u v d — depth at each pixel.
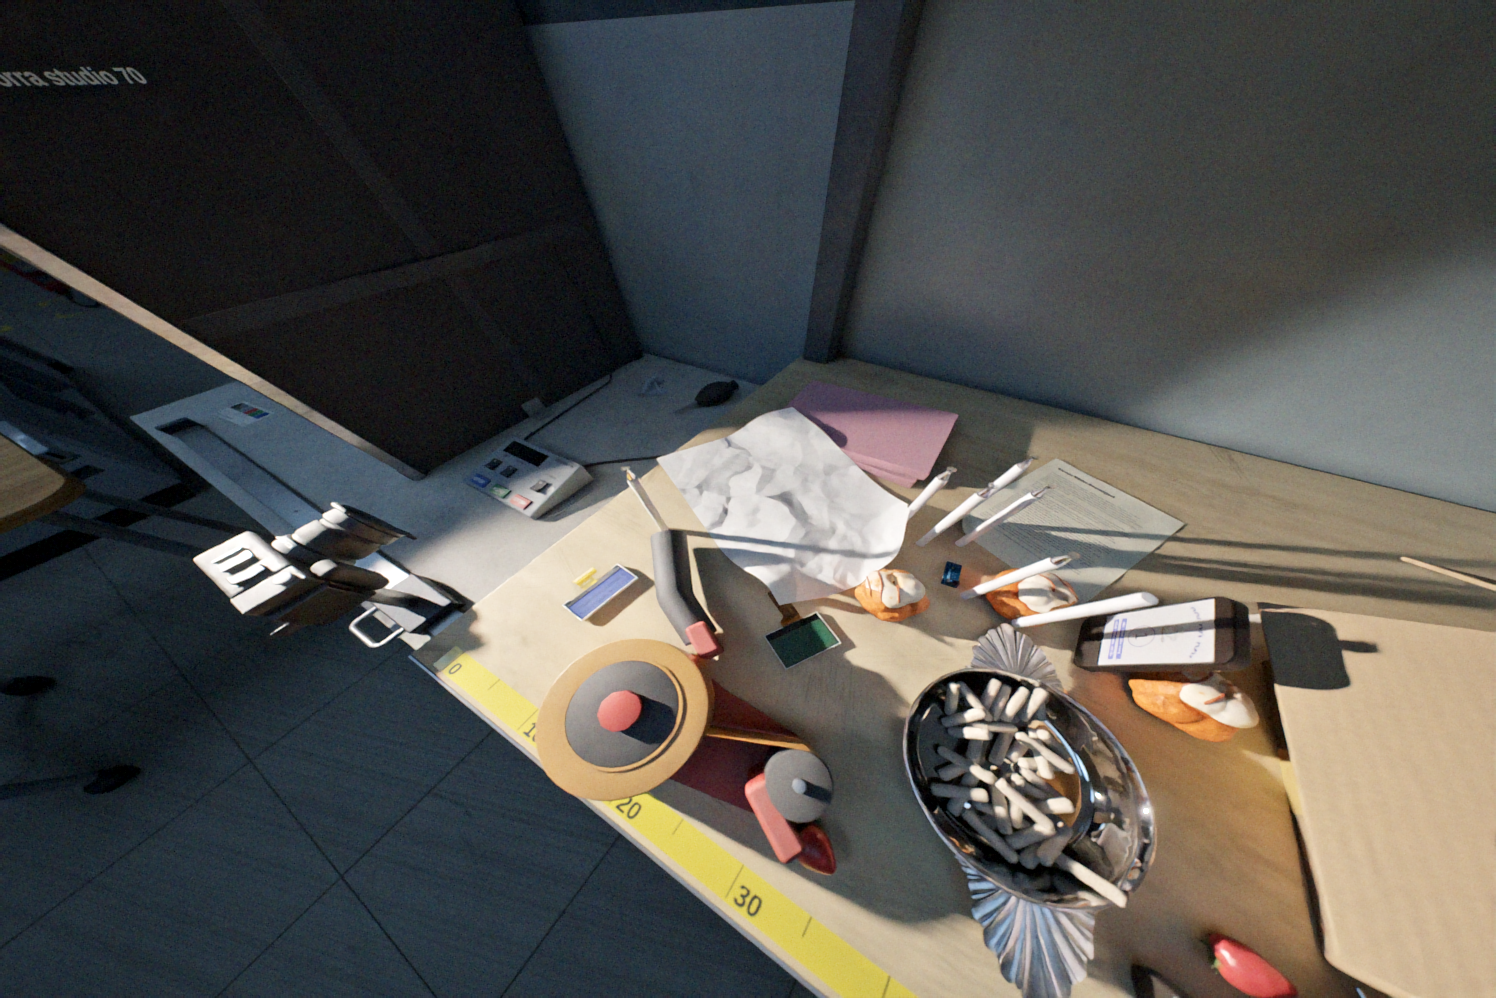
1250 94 0.272
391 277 0.461
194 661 1.080
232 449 0.669
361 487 0.615
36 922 0.748
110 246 0.316
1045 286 0.425
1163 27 0.267
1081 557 0.367
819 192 0.453
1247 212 0.316
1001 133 0.345
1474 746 0.169
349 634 1.128
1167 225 0.344
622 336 0.805
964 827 0.237
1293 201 0.301
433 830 0.833
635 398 0.774
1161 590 0.344
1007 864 0.220
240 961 0.713
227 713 0.991
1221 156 0.300
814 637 0.316
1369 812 0.168
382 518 0.571
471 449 0.674
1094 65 0.292
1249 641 0.206
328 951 0.720
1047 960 0.189
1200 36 0.263
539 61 0.478
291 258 0.395
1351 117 0.262
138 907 0.761
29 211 0.284
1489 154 0.250
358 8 0.345
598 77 0.462
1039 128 0.332
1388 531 0.384
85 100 0.278
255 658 1.084
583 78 0.470
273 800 0.871
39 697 1.022
